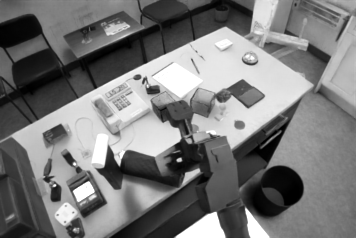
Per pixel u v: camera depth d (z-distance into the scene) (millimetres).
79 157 896
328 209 1588
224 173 376
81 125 991
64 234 721
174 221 1517
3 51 2068
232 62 1191
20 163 783
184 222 1511
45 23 2153
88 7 2317
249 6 3109
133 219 762
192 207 1569
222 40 1283
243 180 1667
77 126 988
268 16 2531
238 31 2966
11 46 1975
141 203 780
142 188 813
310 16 2365
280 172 1545
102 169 670
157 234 1470
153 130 959
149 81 1132
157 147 910
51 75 2533
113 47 2814
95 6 2356
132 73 1173
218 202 364
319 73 2448
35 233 629
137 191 807
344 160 1813
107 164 675
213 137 440
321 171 1771
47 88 2493
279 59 2604
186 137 460
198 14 3263
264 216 1597
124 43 2874
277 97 1037
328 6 2144
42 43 2258
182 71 1152
